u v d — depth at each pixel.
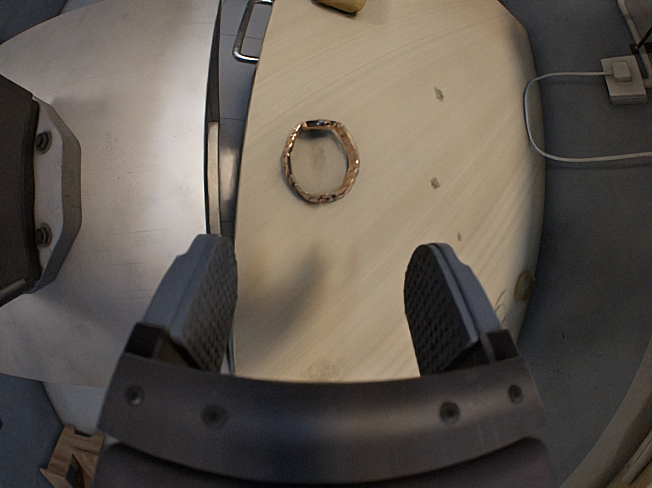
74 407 0.698
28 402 0.441
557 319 0.358
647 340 0.158
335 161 0.227
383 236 0.256
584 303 0.306
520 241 0.373
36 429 0.409
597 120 0.264
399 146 0.250
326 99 0.215
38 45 0.119
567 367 0.309
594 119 0.270
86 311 0.217
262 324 0.222
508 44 0.321
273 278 0.220
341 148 0.227
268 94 0.196
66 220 0.173
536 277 0.419
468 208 0.302
